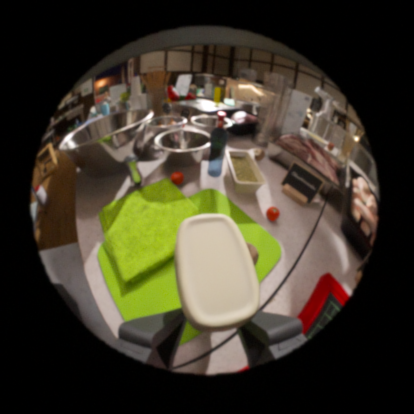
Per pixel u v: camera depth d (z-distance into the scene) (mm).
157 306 153
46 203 1021
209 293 56
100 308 130
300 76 2901
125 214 247
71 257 270
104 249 199
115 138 254
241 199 308
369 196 267
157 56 2928
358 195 303
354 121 2062
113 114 400
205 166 388
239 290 58
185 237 75
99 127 390
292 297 164
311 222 272
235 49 3892
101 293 149
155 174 351
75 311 154
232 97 2242
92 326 152
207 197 301
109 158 284
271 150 432
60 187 1306
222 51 3907
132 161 263
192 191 315
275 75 311
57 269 222
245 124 517
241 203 299
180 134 418
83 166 268
